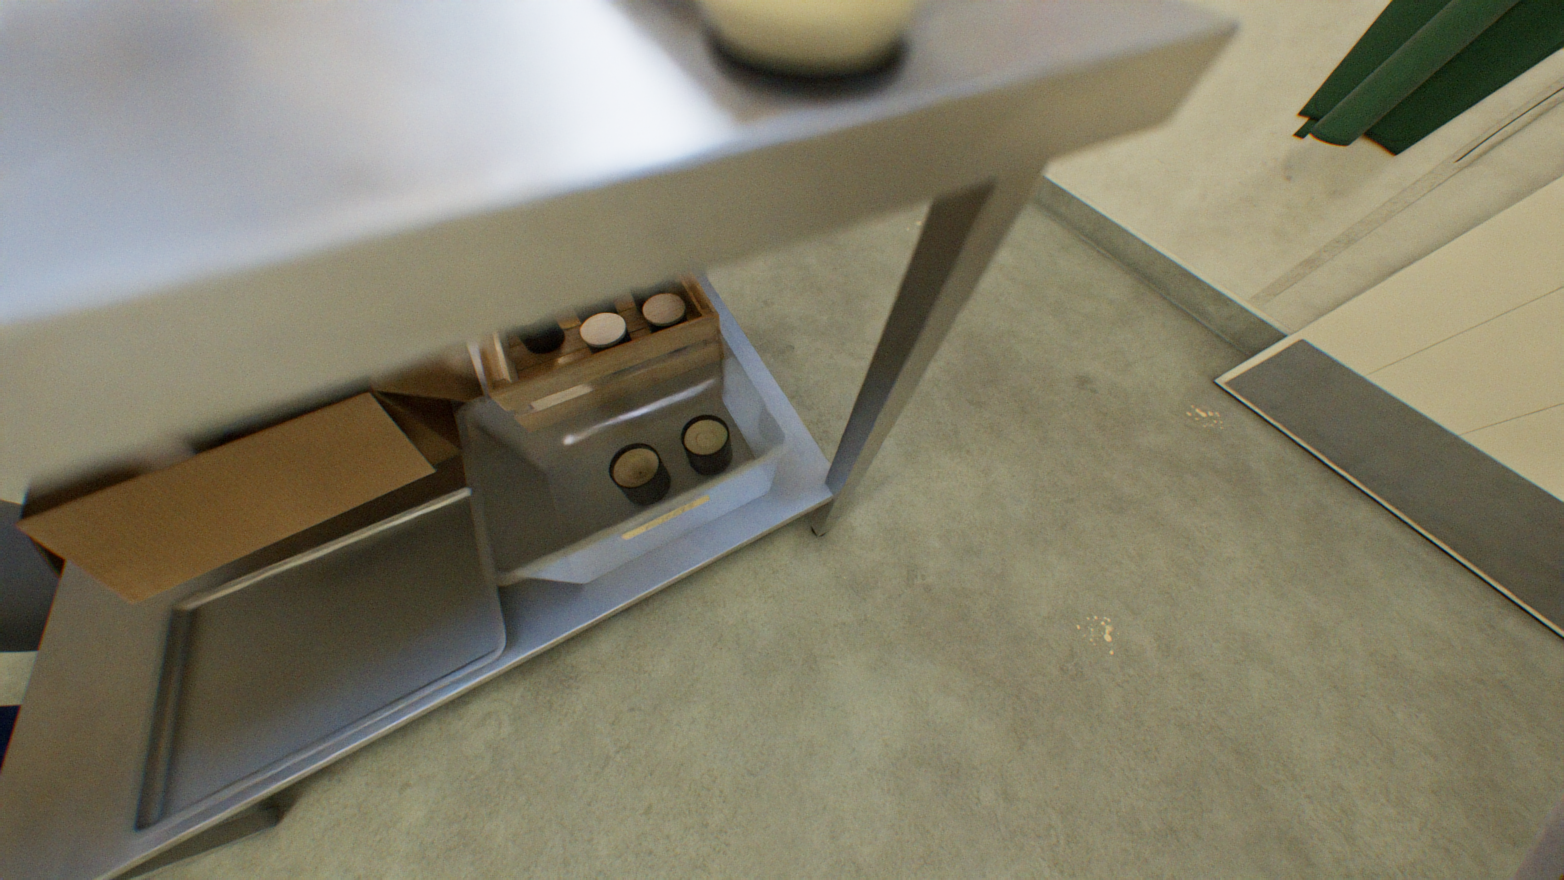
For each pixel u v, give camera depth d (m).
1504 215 0.741
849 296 1.361
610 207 0.103
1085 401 1.171
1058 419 1.137
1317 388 1.036
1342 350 0.974
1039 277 1.441
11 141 0.093
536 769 0.722
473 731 0.746
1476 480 0.889
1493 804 0.740
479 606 0.589
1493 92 0.811
